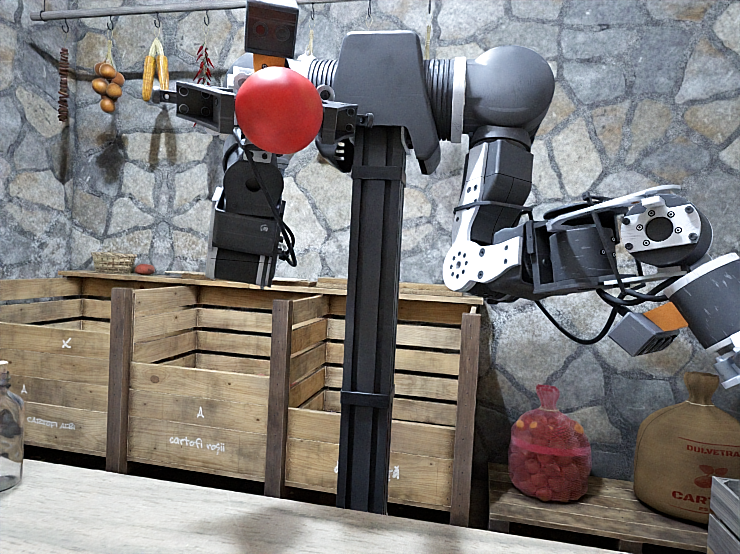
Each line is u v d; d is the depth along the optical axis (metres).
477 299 2.024
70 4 2.580
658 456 1.773
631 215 0.397
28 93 2.375
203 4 1.969
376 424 0.641
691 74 2.012
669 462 1.740
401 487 1.722
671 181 2.040
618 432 2.107
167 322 2.192
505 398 2.202
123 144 2.587
